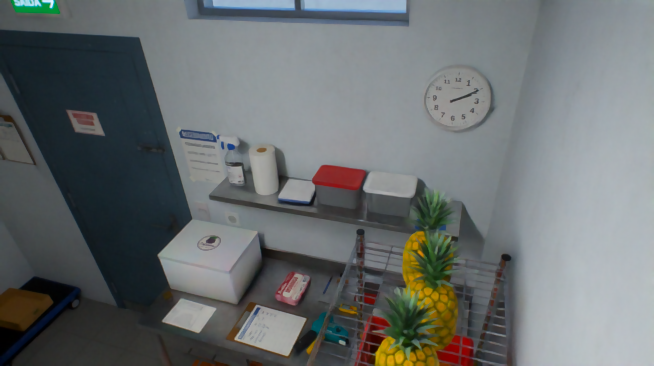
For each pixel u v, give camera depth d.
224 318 1.972
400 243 1.978
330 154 1.821
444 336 0.819
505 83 1.433
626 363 0.395
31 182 2.652
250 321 1.946
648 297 0.372
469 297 2.008
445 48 1.430
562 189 0.704
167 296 2.080
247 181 1.941
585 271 0.537
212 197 1.858
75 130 2.242
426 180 1.743
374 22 1.503
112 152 2.248
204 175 2.135
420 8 1.385
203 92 1.849
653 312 0.360
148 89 1.930
